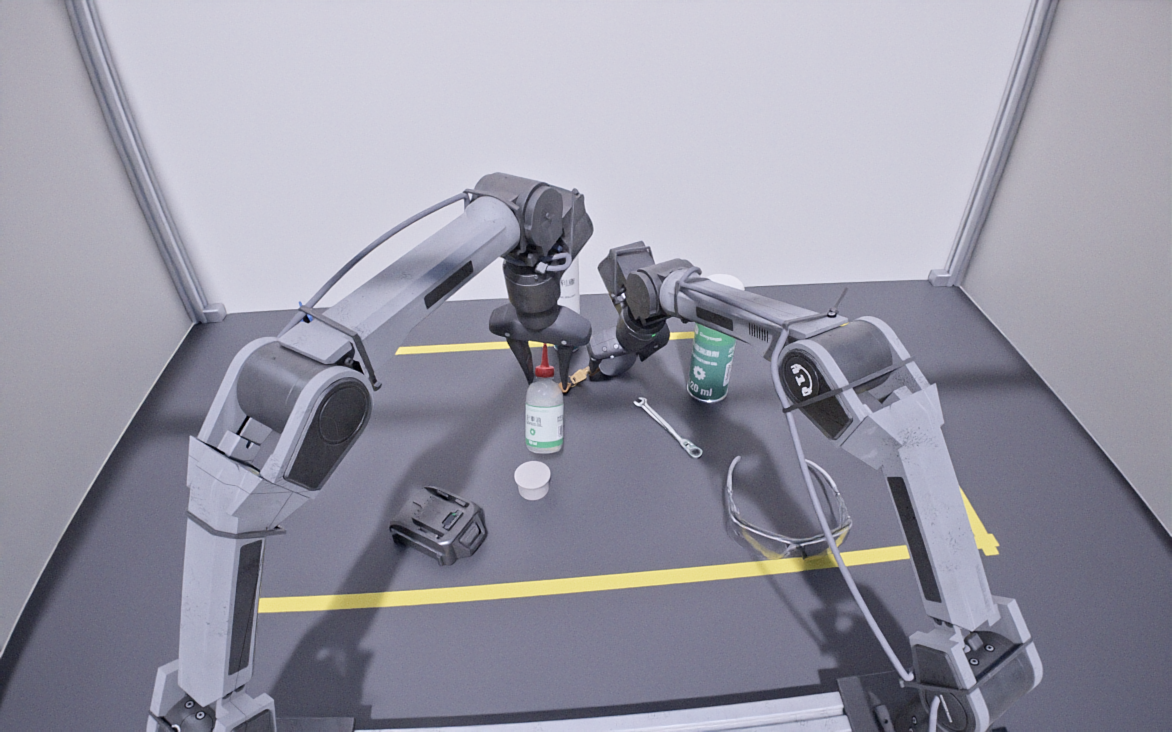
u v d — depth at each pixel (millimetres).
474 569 760
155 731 426
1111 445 881
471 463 892
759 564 763
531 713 628
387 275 485
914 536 472
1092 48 846
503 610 718
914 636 483
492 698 640
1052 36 925
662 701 637
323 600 725
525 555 775
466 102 980
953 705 455
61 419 802
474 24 907
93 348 877
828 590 734
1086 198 900
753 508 828
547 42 932
